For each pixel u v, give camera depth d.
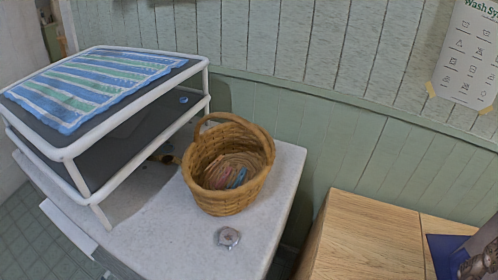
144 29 0.762
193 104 0.632
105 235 0.401
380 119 0.595
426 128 0.541
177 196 0.502
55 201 0.450
